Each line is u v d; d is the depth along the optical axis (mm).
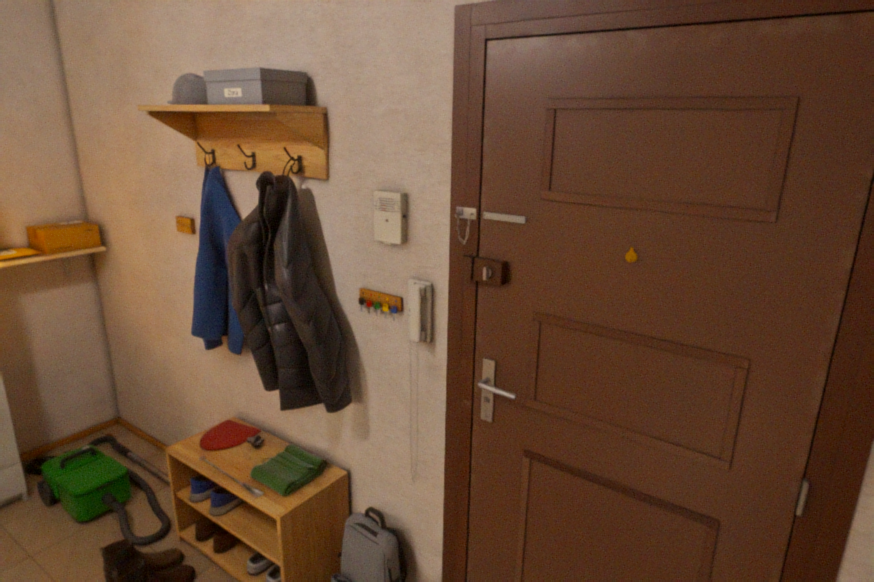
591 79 1398
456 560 2047
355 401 2182
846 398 1228
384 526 2096
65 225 2952
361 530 2085
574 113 1441
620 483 1600
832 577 1325
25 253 2771
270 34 2006
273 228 2002
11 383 3009
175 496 2483
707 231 1321
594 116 1413
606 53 1363
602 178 1436
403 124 1757
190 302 2724
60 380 3204
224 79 1867
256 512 2365
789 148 1189
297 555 2121
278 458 2288
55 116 2954
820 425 1269
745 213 1263
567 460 1685
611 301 1495
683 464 1480
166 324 2908
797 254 1227
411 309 1823
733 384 1359
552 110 1467
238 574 2305
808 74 1146
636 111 1353
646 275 1426
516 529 1859
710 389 1397
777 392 1311
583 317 1552
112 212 2977
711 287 1343
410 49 1681
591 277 1513
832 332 1221
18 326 2988
